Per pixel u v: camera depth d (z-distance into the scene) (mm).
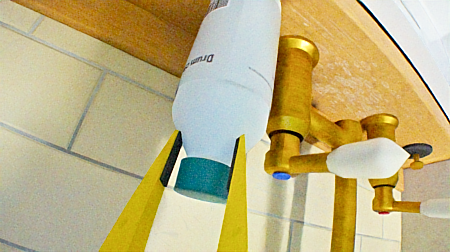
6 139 133
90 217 153
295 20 199
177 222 187
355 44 207
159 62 209
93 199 158
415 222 381
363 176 123
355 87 262
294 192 265
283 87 199
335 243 202
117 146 178
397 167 109
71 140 160
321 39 212
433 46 273
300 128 187
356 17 184
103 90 182
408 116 286
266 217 236
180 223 188
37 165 142
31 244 126
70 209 147
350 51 216
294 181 269
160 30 217
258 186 240
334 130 224
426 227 359
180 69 218
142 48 202
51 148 150
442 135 306
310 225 266
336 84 265
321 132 218
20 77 147
